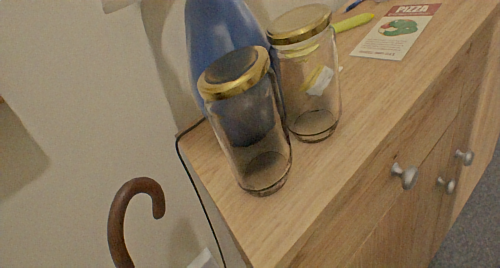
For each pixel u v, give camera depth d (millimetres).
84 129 411
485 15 412
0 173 364
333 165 300
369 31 516
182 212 575
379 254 449
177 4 443
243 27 314
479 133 676
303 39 258
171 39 453
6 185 372
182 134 465
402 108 327
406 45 426
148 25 425
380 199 375
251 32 321
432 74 354
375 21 539
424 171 470
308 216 263
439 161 513
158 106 473
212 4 298
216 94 225
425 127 405
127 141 458
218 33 303
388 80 379
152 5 420
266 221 277
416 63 385
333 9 685
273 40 275
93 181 442
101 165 443
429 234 657
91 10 373
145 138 476
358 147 306
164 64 458
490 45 497
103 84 409
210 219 633
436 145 469
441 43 399
